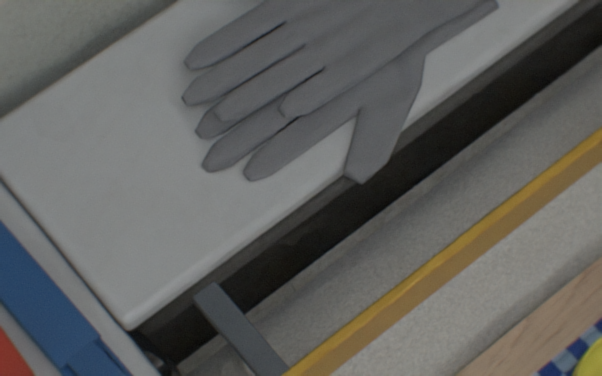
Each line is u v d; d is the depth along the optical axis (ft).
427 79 4.052
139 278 3.788
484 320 4.165
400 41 3.997
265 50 3.991
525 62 4.508
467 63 4.074
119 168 3.936
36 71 4.134
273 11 4.052
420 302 4.063
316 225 4.239
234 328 3.833
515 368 4.034
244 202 3.884
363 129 3.933
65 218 3.869
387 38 3.995
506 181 4.347
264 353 3.800
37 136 3.984
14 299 3.704
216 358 4.176
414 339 4.113
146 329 4.164
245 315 4.059
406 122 4.020
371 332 3.947
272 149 3.899
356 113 3.978
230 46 4.005
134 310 3.749
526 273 4.217
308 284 4.290
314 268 4.140
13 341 3.712
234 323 3.839
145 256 3.816
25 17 3.902
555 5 4.165
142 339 4.241
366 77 3.976
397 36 3.998
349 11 4.051
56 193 3.903
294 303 4.238
